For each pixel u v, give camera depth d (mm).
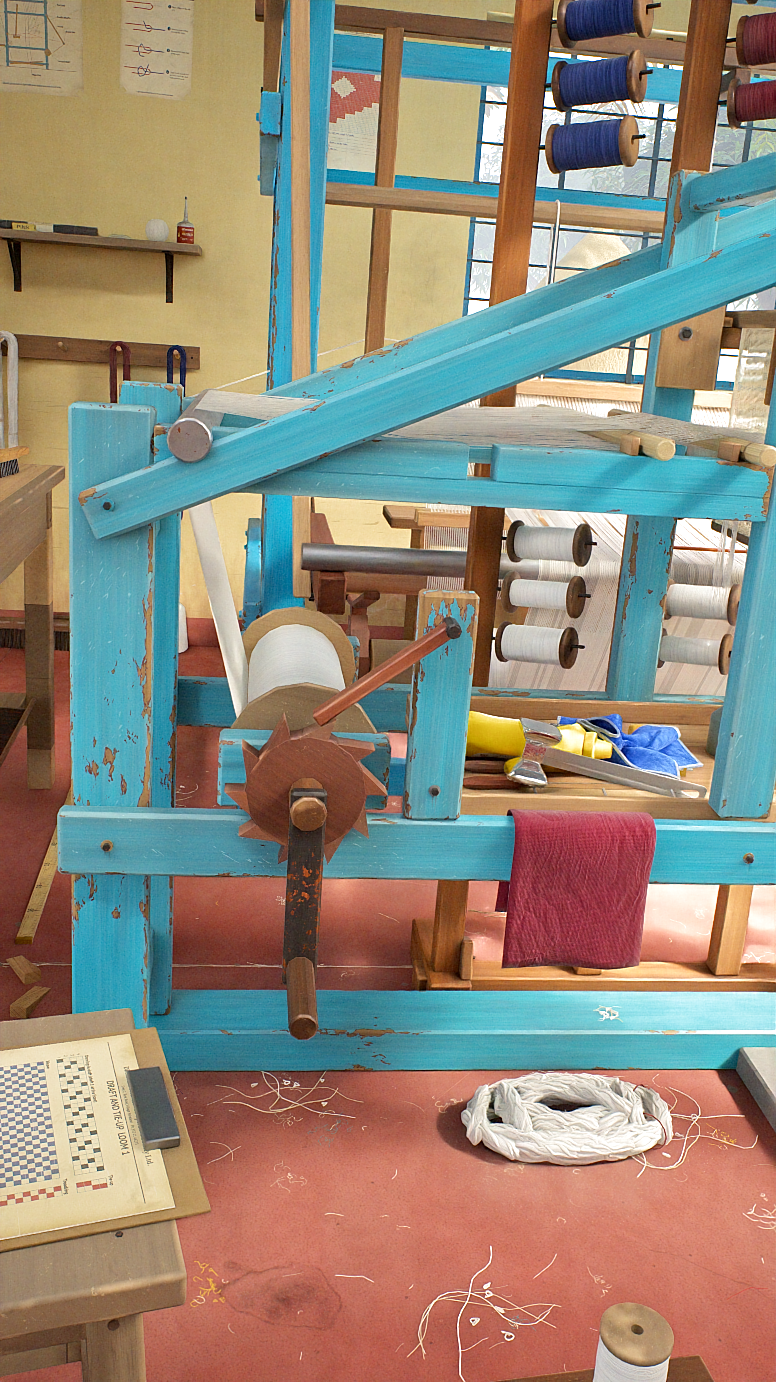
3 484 2305
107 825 1220
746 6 3679
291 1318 1350
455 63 2957
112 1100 904
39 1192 804
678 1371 1110
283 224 2121
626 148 1536
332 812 1210
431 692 1217
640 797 1355
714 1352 1347
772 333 1476
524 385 2604
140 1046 975
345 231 3741
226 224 3697
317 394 1591
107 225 3661
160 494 1131
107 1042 975
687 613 1775
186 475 1129
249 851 1246
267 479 1161
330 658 1524
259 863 1251
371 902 2344
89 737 1216
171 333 3772
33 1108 888
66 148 3587
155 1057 962
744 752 1302
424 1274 1428
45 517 2581
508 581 1748
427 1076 1808
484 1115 1654
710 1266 1473
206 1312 1350
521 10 1561
